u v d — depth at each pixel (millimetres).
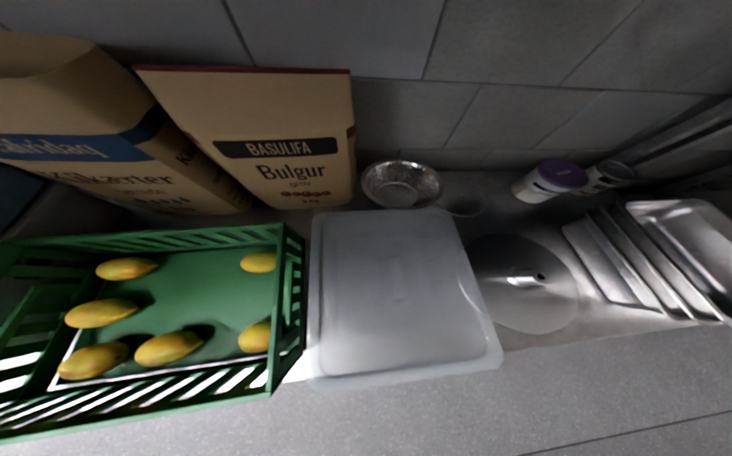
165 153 269
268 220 481
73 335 326
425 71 346
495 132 508
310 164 323
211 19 257
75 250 343
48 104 182
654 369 570
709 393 551
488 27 289
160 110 260
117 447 410
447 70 345
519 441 467
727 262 411
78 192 384
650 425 504
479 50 318
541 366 550
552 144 577
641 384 548
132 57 290
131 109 228
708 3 283
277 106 236
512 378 530
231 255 419
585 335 408
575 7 275
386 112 421
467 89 384
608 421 500
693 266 447
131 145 239
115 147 237
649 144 541
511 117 463
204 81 213
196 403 209
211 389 241
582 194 590
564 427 487
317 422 455
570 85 393
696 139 510
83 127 208
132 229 441
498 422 481
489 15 276
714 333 638
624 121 507
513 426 480
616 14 286
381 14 266
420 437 456
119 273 342
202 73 209
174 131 280
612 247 414
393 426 462
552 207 583
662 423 508
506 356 555
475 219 536
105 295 362
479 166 664
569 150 615
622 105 454
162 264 398
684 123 483
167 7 243
